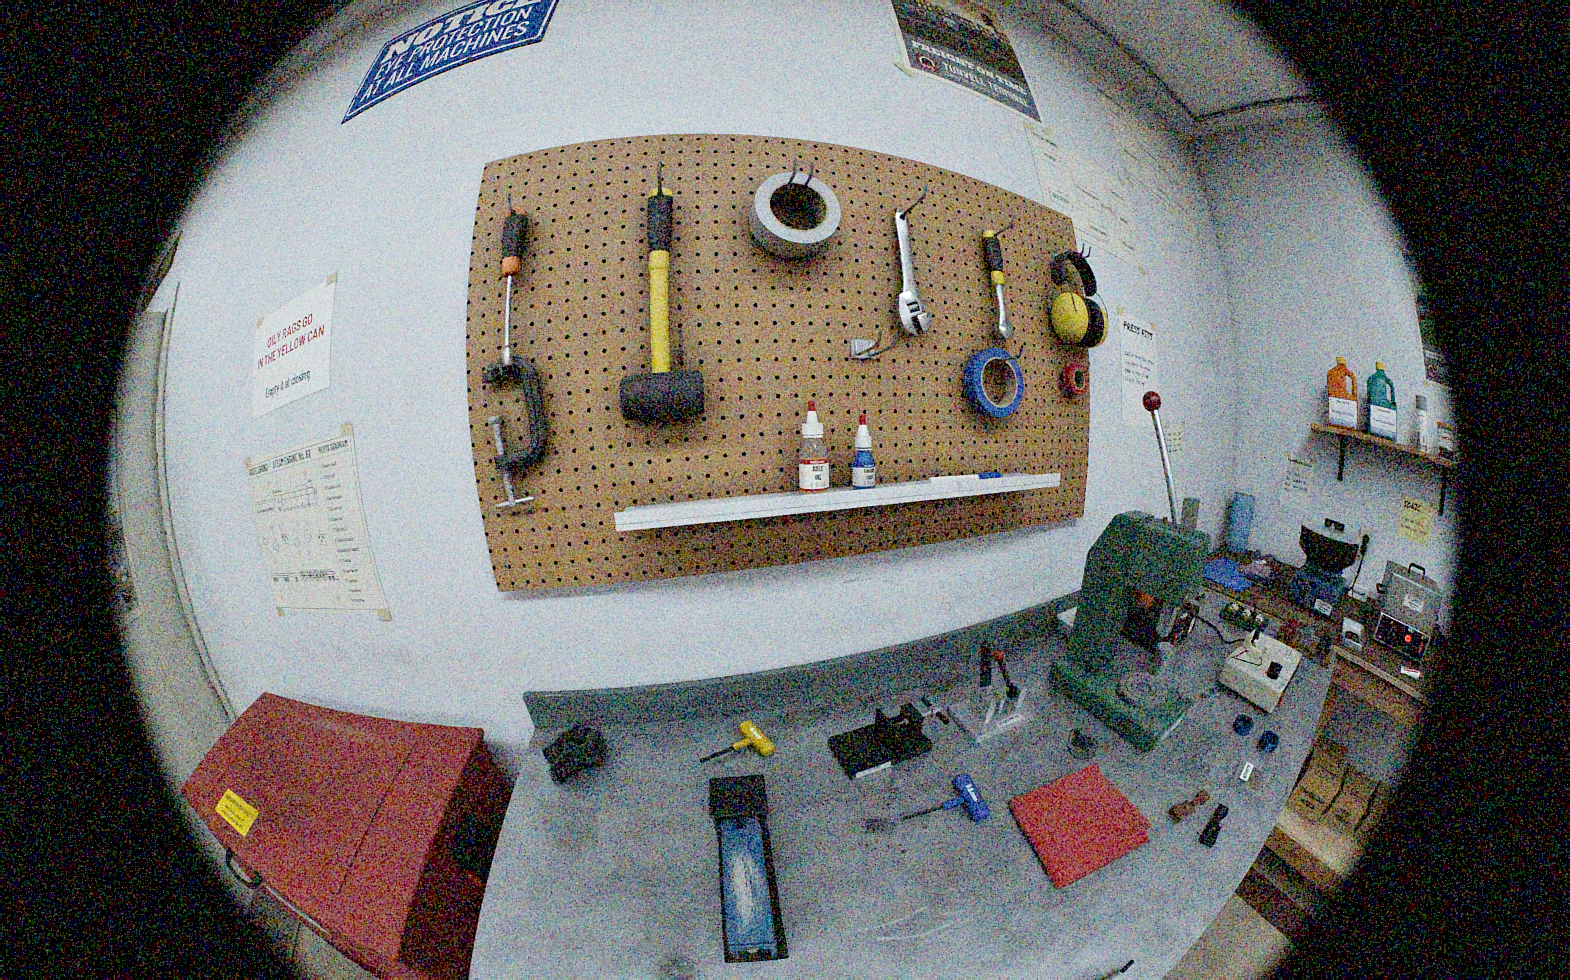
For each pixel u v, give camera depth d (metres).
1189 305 0.794
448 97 0.309
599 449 0.515
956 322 0.595
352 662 0.474
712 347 0.523
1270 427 0.825
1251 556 0.914
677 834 0.402
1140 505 0.847
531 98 0.367
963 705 0.600
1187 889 0.156
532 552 0.519
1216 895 0.118
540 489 0.506
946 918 0.262
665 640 0.614
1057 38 0.504
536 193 0.410
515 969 0.165
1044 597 0.800
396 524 0.470
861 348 0.566
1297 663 0.322
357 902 0.119
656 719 0.618
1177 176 0.707
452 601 0.518
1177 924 0.121
